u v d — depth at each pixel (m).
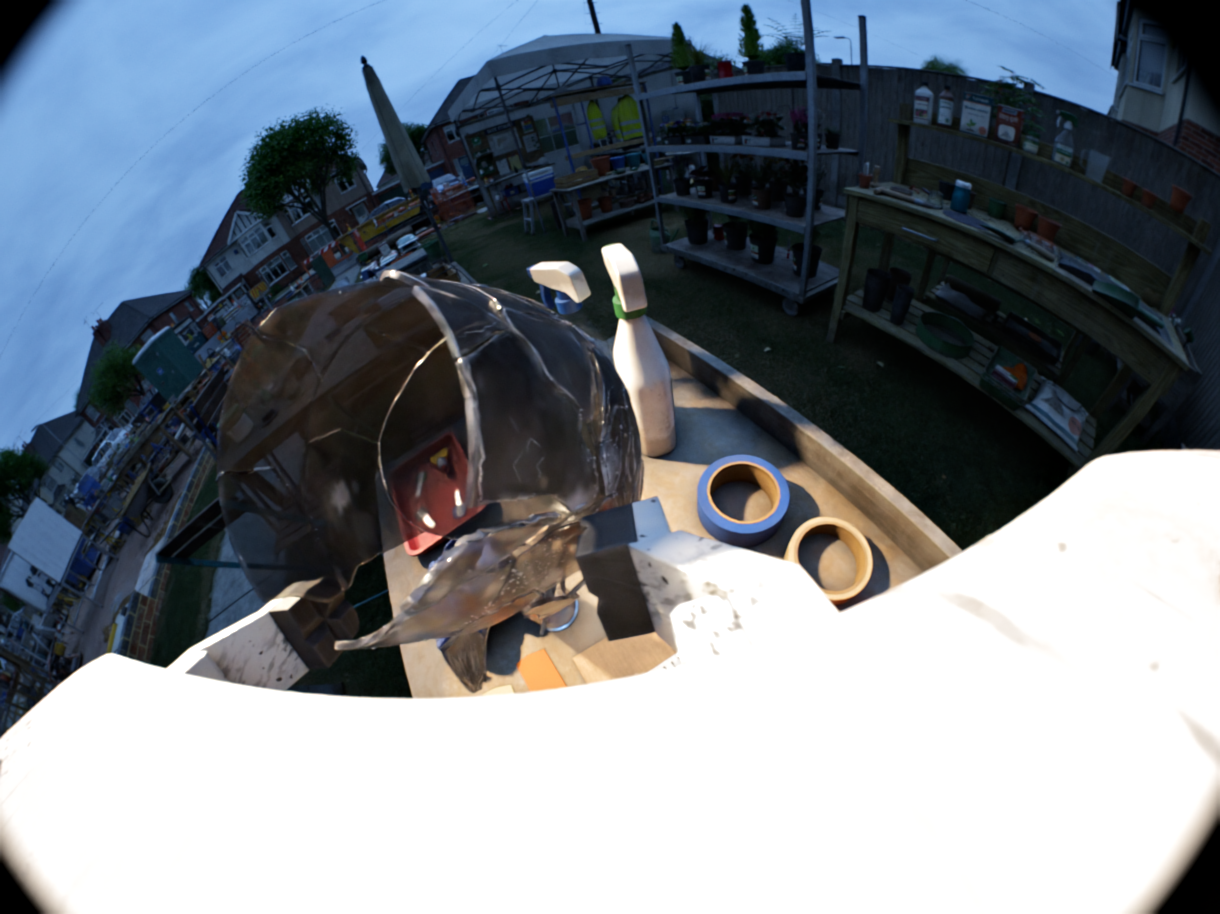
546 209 5.443
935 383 1.354
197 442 3.736
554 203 3.919
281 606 0.060
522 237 4.351
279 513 0.066
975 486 1.000
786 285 1.789
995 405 1.164
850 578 0.313
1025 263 0.603
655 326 0.582
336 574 0.077
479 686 0.081
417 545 0.459
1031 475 0.916
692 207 2.171
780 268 1.938
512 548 0.051
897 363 1.487
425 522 0.141
